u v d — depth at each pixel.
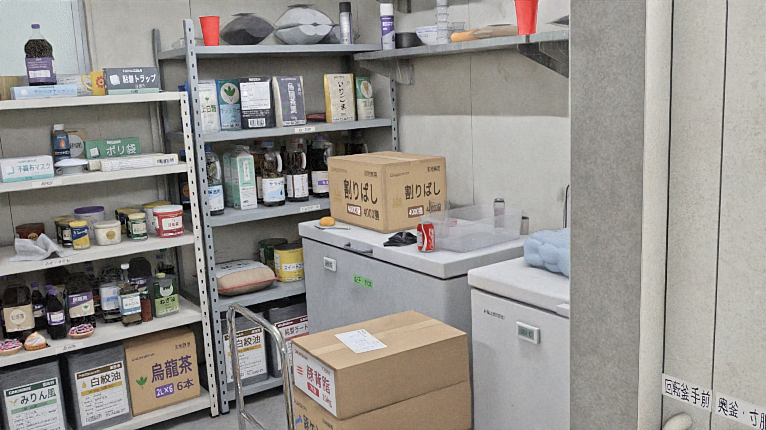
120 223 3.084
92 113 3.278
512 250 2.699
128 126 3.378
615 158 0.910
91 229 3.194
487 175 3.232
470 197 3.350
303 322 3.565
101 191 3.345
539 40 2.472
